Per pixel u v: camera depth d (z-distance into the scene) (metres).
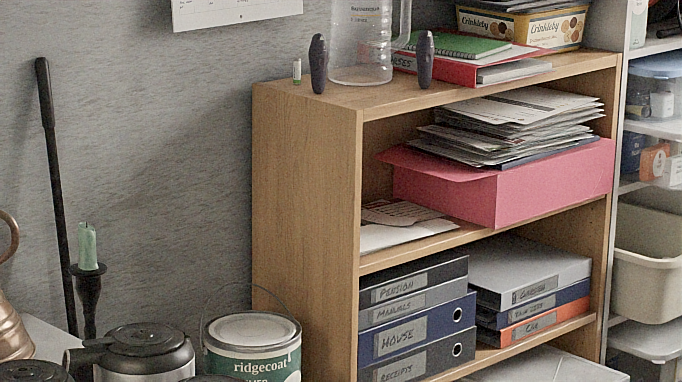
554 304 3.189
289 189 2.761
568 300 3.222
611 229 3.249
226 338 2.642
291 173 2.749
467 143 2.937
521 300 3.098
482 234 2.932
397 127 3.089
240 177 2.840
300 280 2.789
